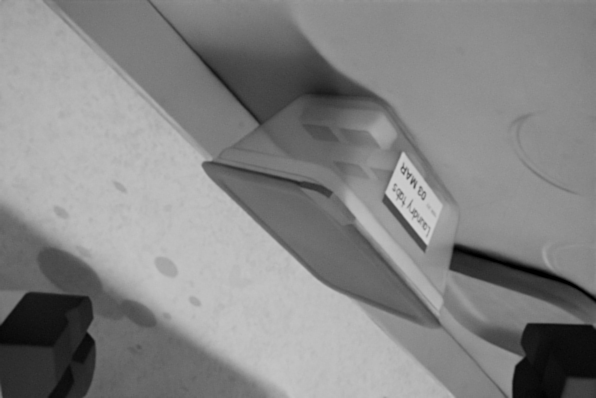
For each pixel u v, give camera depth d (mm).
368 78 425
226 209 632
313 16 400
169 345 617
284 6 409
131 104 551
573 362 94
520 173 417
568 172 385
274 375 710
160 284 599
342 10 377
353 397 801
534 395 104
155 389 616
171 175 587
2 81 483
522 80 338
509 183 436
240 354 675
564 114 342
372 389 822
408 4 338
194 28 513
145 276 588
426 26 345
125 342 587
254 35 465
